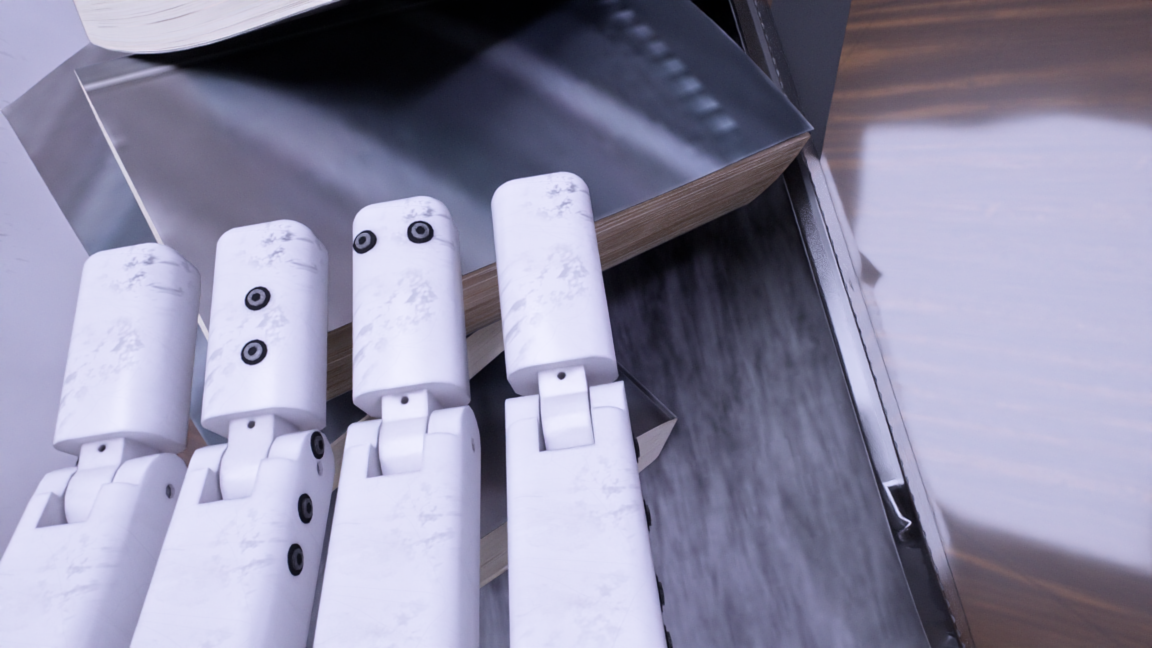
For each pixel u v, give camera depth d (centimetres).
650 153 20.0
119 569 8.2
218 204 16.5
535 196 9.8
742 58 22.8
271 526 8.0
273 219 16.5
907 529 20.2
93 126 24.9
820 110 31.1
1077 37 26.8
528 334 9.0
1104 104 26.0
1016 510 24.9
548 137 19.5
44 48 49.2
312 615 31.9
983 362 26.3
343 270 16.1
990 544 25.1
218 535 8.0
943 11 29.4
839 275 22.5
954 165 28.1
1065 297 25.4
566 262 9.3
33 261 51.1
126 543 8.4
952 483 26.0
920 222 28.3
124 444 9.3
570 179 9.9
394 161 18.0
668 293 32.1
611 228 19.3
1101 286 25.0
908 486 20.9
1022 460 25.1
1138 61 25.7
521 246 9.5
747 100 21.8
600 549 7.2
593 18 22.5
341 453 22.9
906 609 25.2
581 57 21.4
